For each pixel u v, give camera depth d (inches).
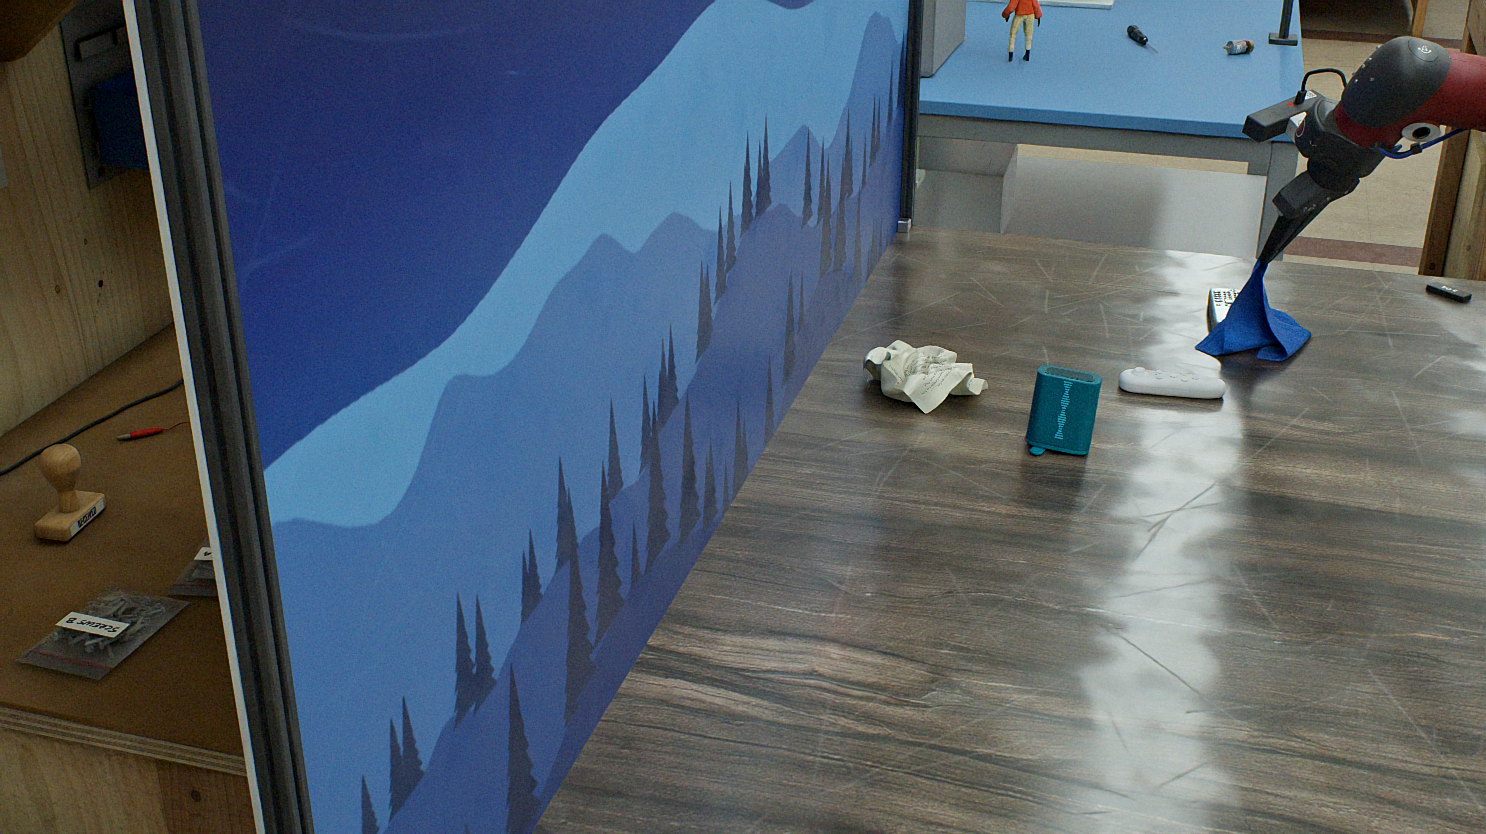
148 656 50.19
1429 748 59.31
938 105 129.62
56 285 64.95
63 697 48.36
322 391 38.39
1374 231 185.31
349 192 38.44
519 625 51.96
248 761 37.56
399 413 42.26
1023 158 178.00
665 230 60.91
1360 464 78.06
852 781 57.66
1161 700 61.80
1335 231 185.30
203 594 53.21
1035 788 57.34
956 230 105.49
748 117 69.55
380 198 39.89
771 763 58.52
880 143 96.82
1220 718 60.84
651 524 63.73
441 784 47.72
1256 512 74.09
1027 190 168.88
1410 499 75.14
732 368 72.06
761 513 73.95
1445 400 84.07
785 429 81.15
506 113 46.23
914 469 77.57
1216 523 73.23
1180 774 58.01
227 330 32.92
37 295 63.97
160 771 48.15
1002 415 82.52
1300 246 181.20
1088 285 97.45
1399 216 189.60
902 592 68.28
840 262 90.41
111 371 67.91
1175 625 66.18
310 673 39.51
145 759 48.70
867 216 95.86
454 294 44.48
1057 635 65.55
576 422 54.55
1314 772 58.12
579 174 52.06
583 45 51.04
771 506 74.51
